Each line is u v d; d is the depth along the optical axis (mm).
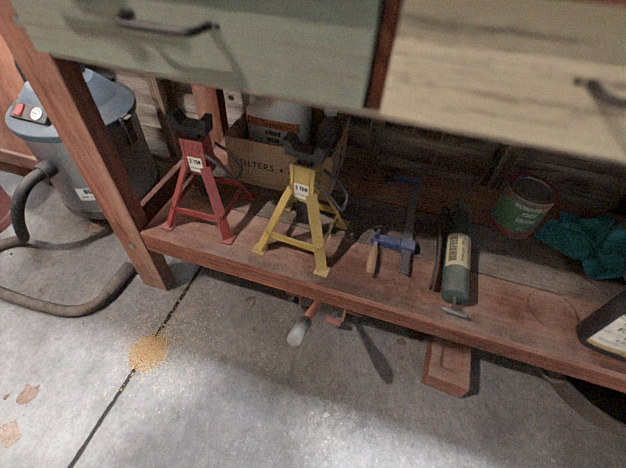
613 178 1039
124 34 452
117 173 739
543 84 344
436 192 1000
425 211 945
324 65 399
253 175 969
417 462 779
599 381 698
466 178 1195
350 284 773
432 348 897
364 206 949
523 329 711
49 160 979
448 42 344
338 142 894
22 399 839
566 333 708
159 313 1009
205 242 842
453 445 804
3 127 1292
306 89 427
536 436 823
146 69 481
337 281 777
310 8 362
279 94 444
